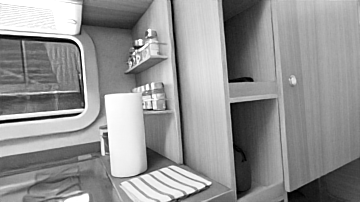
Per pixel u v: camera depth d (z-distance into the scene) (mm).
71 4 562
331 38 658
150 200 372
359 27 766
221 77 453
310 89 587
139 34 841
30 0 526
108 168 620
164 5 608
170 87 614
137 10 749
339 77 676
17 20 635
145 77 814
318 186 933
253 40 593
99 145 851
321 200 958
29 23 663
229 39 681
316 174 589
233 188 453
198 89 539
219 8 450
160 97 609
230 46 679
